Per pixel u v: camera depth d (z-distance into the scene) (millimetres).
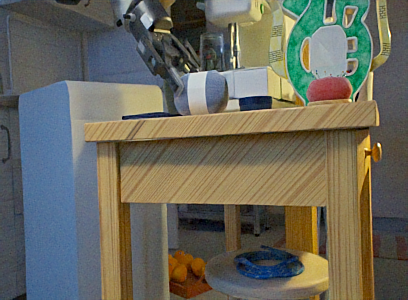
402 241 3257
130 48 3402
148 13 787
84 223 1389
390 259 2856
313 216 1408
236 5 854
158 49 775
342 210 608
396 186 3513
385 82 3512
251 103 692
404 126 3471
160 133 702
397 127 3491
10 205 2068
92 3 3077
